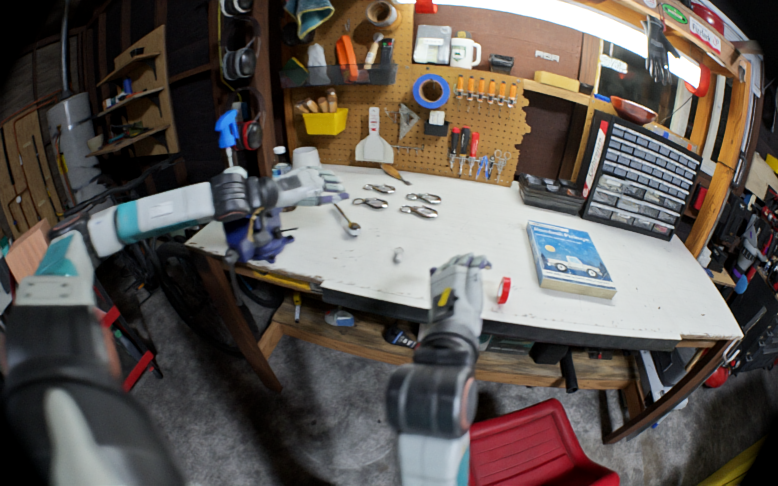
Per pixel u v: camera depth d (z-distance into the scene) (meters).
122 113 1.360
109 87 1.389
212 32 0.997
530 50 0.810
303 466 0.917
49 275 0.122
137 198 0.887
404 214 0.837
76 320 0.100
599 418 1.018
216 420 1.021
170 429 0.907
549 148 1.017
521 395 1.210
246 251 0.579
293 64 0.857
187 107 1.400
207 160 1.616
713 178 0.569
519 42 0.804
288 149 1.334
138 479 0.051
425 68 0.874
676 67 0.449
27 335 0.056
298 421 1.095
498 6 0.595
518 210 0.895
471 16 0.793
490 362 1.077
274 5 0.887
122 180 1.921
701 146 0.627
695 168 0.596
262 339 1.156
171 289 1.047
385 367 1.374
